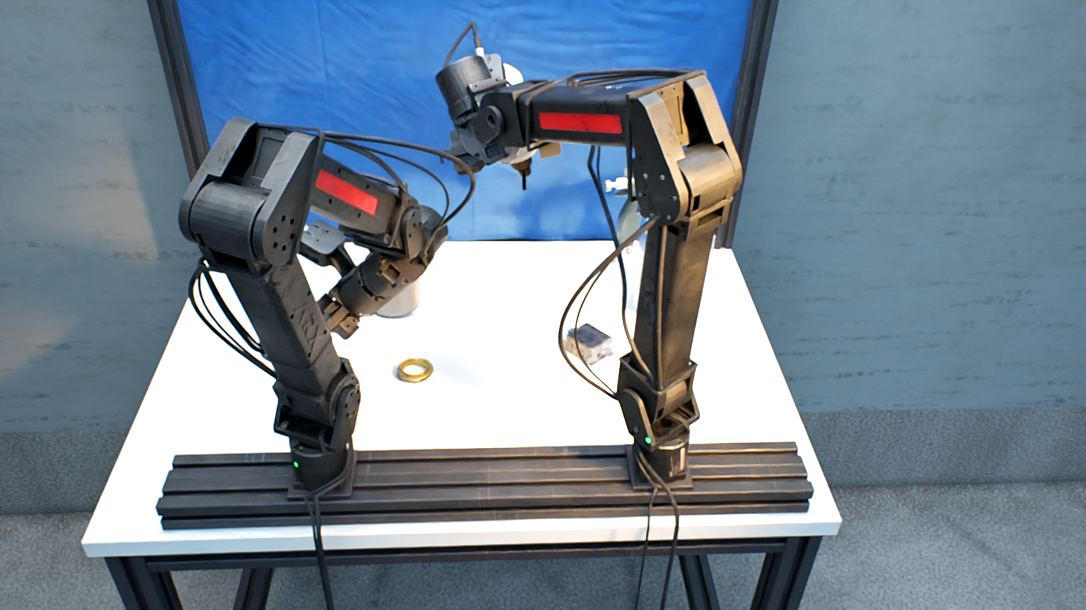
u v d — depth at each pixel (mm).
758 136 1505
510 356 1255
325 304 1098
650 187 805
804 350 1806
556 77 1324
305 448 961
